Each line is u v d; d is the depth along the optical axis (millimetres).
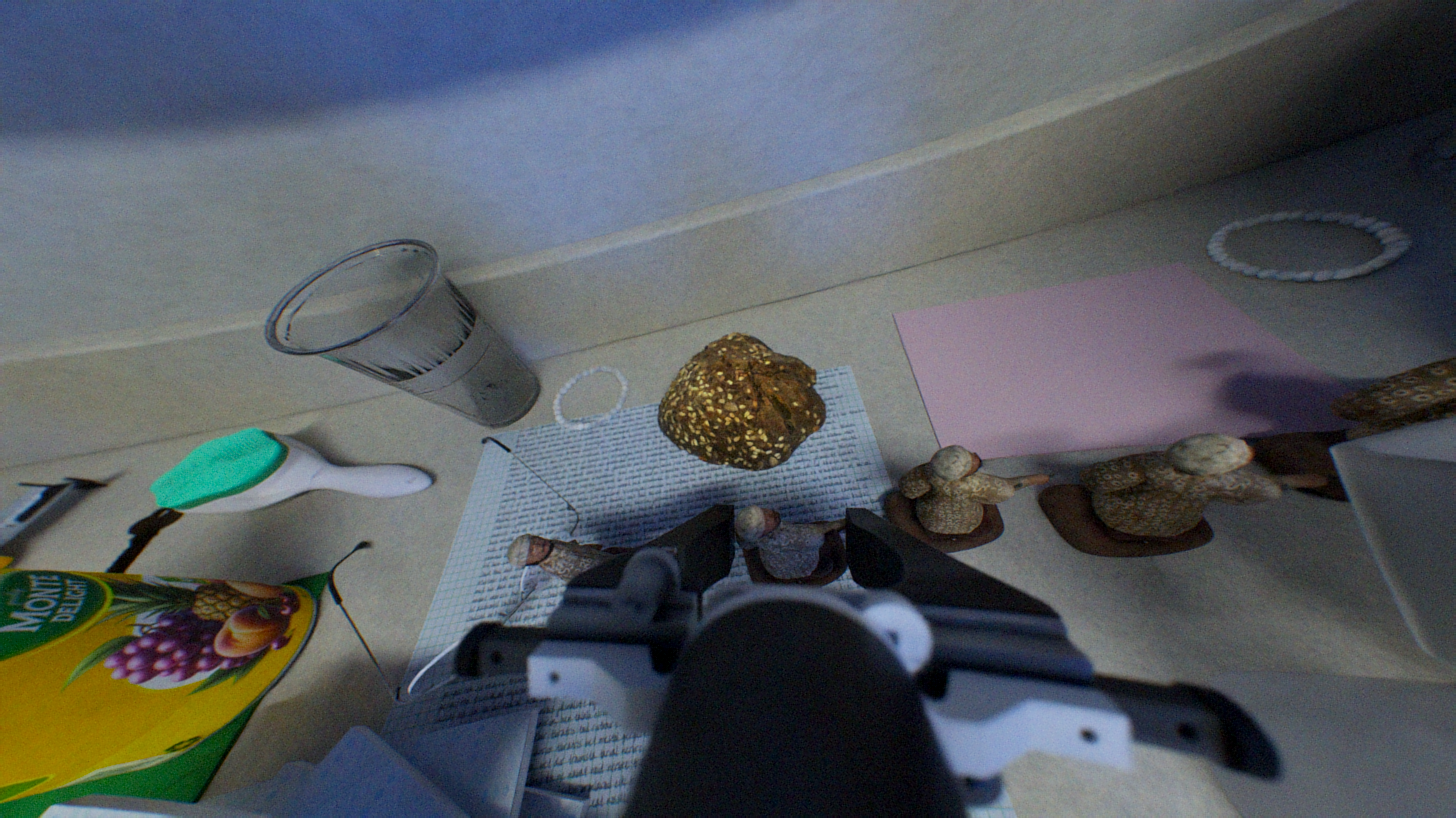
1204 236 308
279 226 278
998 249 341
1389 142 321
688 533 162
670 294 333
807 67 243
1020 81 269
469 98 235
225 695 239
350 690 245
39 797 249
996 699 91
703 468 278
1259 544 205
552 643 110
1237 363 252
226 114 236
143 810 168
